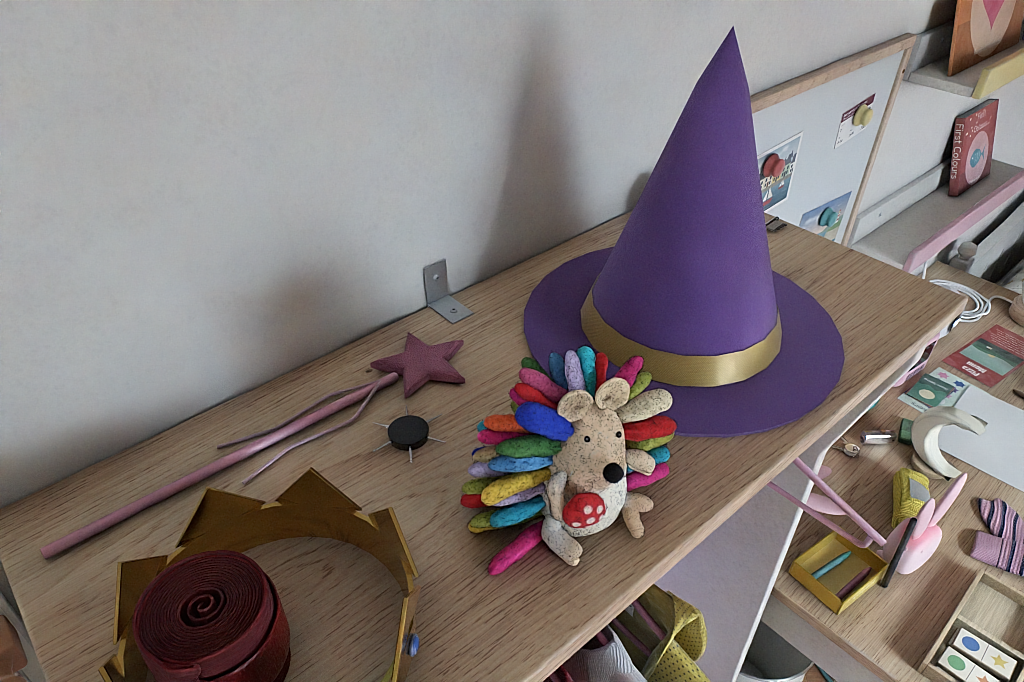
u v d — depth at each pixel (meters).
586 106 0.681
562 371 0.430
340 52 0.494
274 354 0.579
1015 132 1.680
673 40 0.719
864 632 1.004
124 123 0.427
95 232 0.445
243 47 0.451
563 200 0.725
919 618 1.020
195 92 0.445
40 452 0.489
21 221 0.416
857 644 0.990
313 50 0.481
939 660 0.949
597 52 0.657
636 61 0.697
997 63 1.043
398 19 0.511
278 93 0.479
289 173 0.512
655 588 0.680
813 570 1.077
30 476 0.493
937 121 1.311
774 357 0.595
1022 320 1.537
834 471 1.231
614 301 0.585
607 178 0.754
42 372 0.464
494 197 0.658
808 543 1.118
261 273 0.536
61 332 0.460
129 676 0.372
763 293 0.566
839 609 1.016
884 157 1.227
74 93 0.403
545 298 0.666
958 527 1.140
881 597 1.045
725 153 0.507
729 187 0.517
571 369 0.408
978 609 1.023
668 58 0.727
